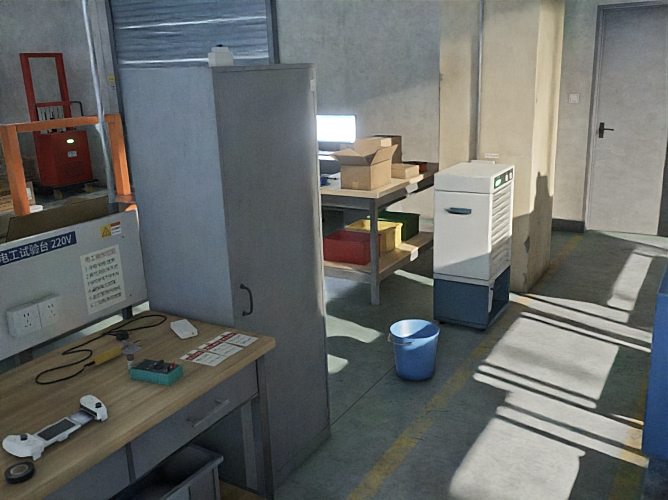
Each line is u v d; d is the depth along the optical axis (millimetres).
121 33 8984
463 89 4767
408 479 2808
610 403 3355
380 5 6993
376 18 7053
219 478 2564
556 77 4968
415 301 4853
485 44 4605
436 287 4338
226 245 2319
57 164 9048
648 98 6053
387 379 3687
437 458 2946
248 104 2338
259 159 2429
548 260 5448
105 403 1887
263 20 7750
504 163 4750
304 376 2880
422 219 7317
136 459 1824
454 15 4666
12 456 1648
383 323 4471
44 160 9111
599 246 6047
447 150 4950
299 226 2712
